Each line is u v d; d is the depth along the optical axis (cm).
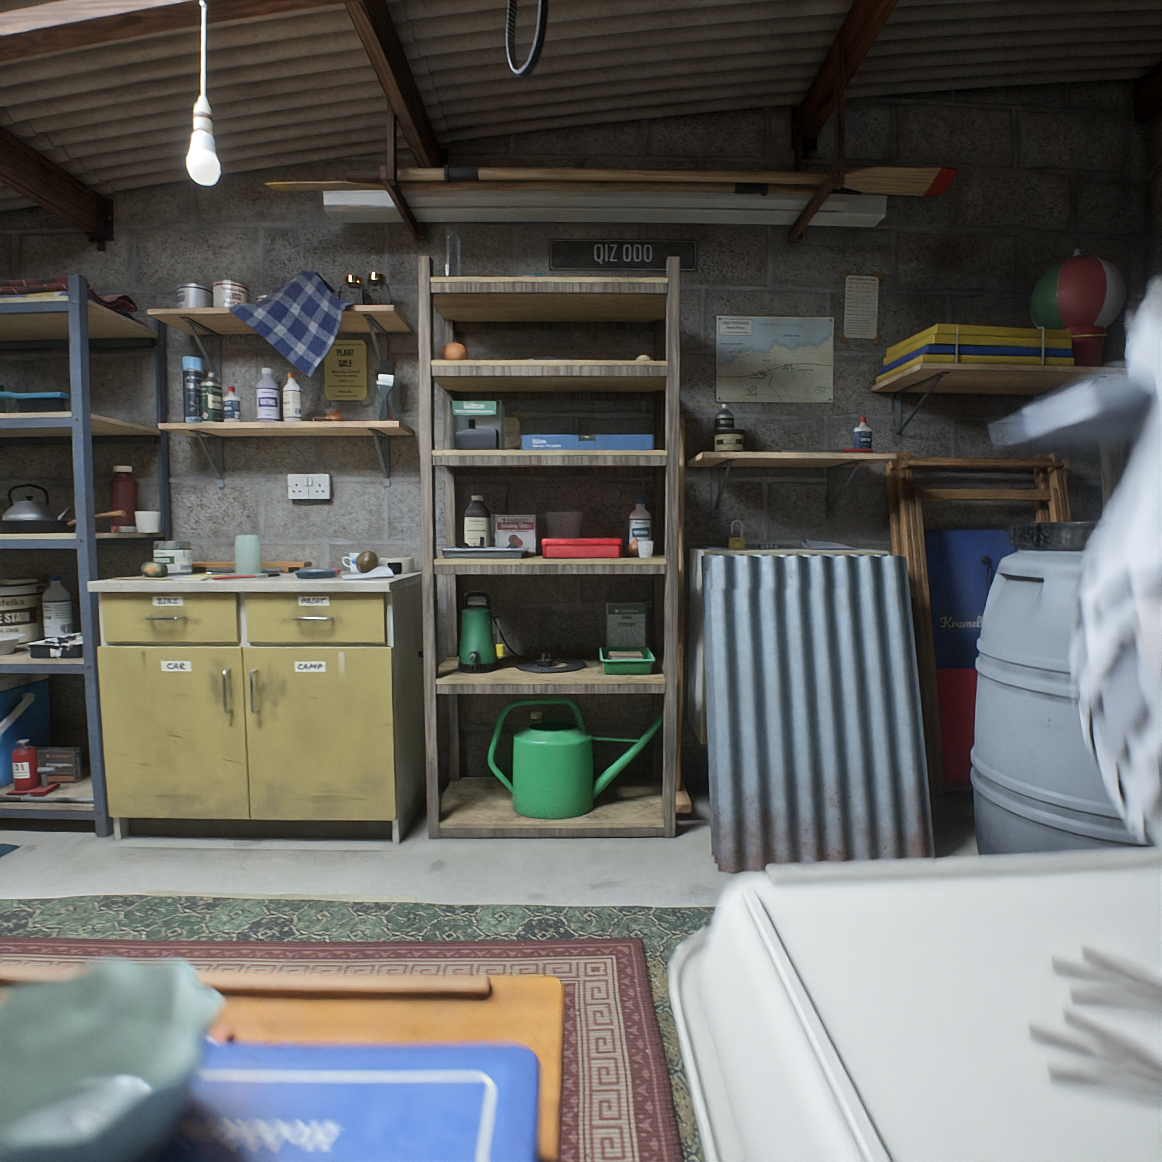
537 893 175.4
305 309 211.4
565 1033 123.7
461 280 194.4
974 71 221.9
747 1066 23.6
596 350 237.9
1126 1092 18.9
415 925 159.2
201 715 196.7
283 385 237.1
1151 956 25.0
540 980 46.3
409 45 182.8
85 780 223.3
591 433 240.1
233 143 213.6
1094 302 207.1
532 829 206.6
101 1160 22.6
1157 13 199.0
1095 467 243.5
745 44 198.9
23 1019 28.5
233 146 214.8
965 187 235.5
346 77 191.4
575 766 210.1
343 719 197.4
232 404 221.3
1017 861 31.6
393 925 159.1
